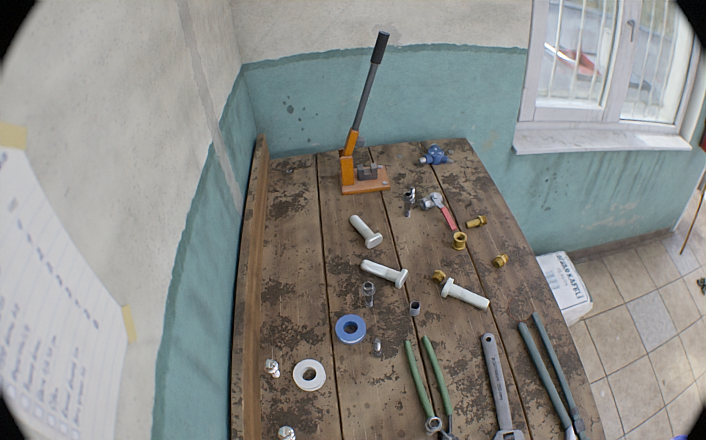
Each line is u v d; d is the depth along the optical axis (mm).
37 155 165
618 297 1521
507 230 785
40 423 119
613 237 1663
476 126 1091
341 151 876
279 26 802
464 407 524
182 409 334
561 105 1162
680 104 1163
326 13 794
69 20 176
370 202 876
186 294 421
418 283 707
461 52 905
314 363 587
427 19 829
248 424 463
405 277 702
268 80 908
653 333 1323
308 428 519
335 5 781
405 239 788
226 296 581
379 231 809
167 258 383
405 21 830
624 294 1526
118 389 227
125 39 282
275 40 828
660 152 1237
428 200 829
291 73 904
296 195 912
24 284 143
